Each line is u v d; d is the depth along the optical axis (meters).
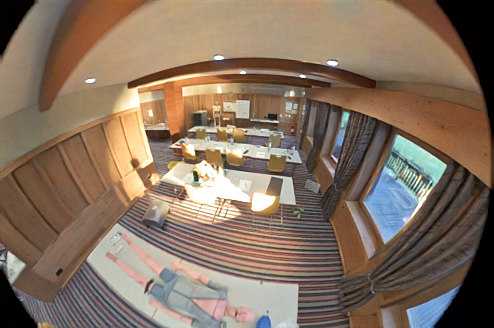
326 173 2.950
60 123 0.942
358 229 1.378
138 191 2.878
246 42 0.953
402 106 0.658
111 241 1.195
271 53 1.246
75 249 1.072
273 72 2.678
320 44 0.730
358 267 1.072
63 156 1.068
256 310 0.766
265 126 6.889
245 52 1.279
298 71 1.448
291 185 2.368
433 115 0.316
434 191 0.320
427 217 0.358
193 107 6.899
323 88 2.821
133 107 2.412
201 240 2.146
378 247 1.027
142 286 0.781
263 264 1.756
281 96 6.308
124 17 0.197
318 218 2.459
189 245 2.035
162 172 4.022
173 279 0.882
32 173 0.550
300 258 1.769
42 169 0.709
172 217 2.551
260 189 2.300
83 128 1.375
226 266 1.742
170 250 1.900
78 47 0.201
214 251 1.971
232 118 6.485
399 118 0.725
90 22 0.129
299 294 1.249
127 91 2.133
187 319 0.618
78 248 1.139
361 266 1.027
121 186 2.358
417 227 0.433
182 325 0.596
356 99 1.506
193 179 2.542
